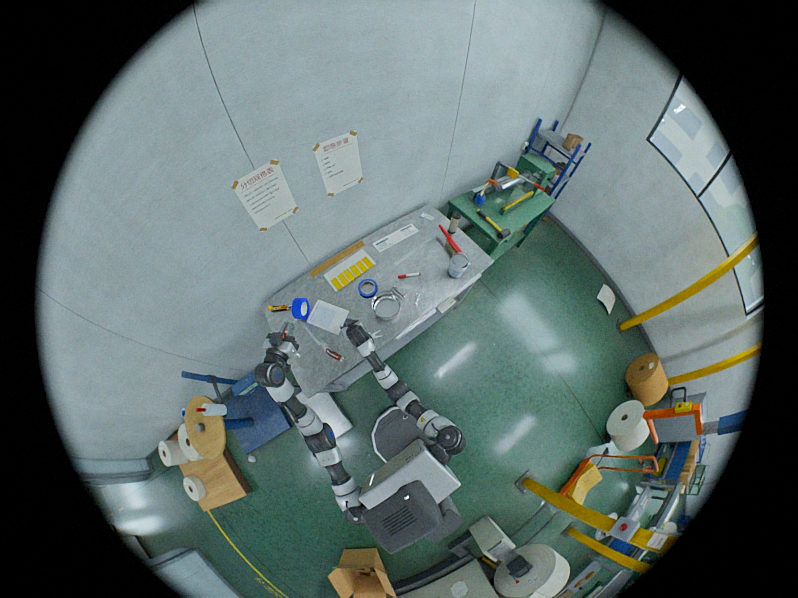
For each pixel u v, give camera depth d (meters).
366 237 1.327
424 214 1.418
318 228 1.051
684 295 0.860
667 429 0.992
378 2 0.196
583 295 2.152
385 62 0.470
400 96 0.652
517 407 1.666
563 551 0.791
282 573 0.759
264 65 0.273
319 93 0.478
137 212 0.295
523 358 1.853
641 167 0.976
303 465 1.435
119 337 0.416
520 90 0.860
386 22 0.293
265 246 0.894
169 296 0.616
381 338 1.071
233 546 0.805
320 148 0.687
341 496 0.509
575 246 2.486
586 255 2.428
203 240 0.614
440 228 1.283
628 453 1.238
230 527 0.950
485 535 0.970
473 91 0.770
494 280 2.193
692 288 0.729
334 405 1.609
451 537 1.144
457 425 1.623
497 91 0.819
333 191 0.919
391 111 0.706
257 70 0.274
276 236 0.899
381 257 1.265
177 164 0.329
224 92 0.267
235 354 1.321
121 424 0.507
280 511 1.190
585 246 2.371
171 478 1.017
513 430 1.580
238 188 0.583
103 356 0.324
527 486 1.238
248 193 0.631
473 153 1.284
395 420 1.418
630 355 1.799
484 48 0.497
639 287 1.752
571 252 2.430
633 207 1.368
